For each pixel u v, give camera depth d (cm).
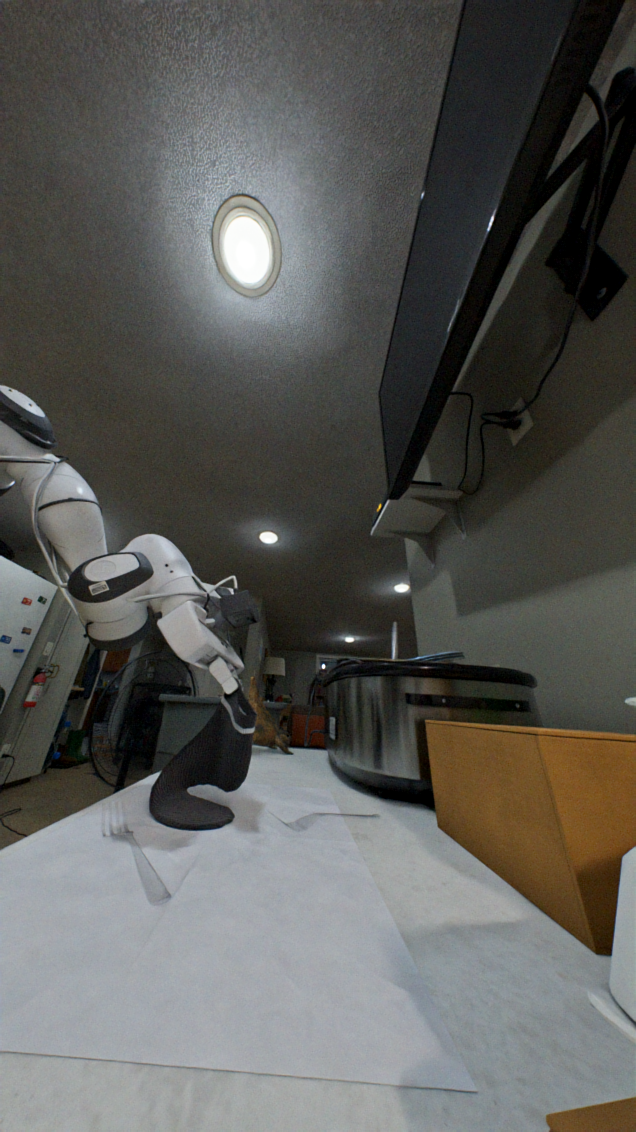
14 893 18.6
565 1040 12.2
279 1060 10.8
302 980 14.0
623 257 54.8
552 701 62.4
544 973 15.5
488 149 42.3
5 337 113.0
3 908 17.3
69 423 147.3
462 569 98.9
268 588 336.5
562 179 51.5
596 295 58.8
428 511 111.9
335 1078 10.4
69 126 69.9
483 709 45.7
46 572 278.1
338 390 123.4
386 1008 13.0
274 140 69.9
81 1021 11.6
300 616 430.9
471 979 14.8
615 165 48.1
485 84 43.8
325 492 181.8
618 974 6.8
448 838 32.0
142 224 83.7
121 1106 9.3
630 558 50.0
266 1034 11.6
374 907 19.7
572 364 63.6
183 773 38.2
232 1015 12.3
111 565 42.1
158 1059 10.6
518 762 23.5
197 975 13.9
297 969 14.6
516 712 46.0
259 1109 9.5
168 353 114.5
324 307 98.3
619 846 19.1
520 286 81.3
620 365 53.9
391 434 93.9
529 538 71.7
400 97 64.0
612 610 52.2
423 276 68.5
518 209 39.3
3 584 214.2
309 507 196.4
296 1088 10.1
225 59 61.5
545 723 63.7
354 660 61.1
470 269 45.9
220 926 17.1
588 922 17.5
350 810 38.9
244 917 17.9
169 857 24.1
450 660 80.2
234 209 79.8
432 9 55.9
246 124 68.2
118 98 66.3
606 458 55.1
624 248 54.7
